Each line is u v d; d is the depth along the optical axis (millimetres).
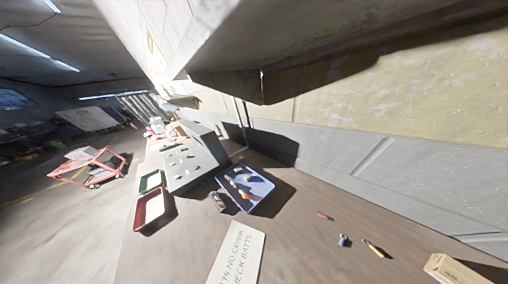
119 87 11087
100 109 5360
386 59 156
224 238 293
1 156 3774
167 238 315
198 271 246
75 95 9695
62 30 3816
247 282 220
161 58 835
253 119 486
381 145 223
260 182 439
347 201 326
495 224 179
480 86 124
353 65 181
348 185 338
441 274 182
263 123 449
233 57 153
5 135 4262
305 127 320
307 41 142
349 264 220
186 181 452
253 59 186
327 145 306
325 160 343
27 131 4998
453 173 177
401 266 208
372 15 101
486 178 159
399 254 221
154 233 333
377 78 172
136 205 417
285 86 286
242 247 270
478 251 209
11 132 4474
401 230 252
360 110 211
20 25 3313
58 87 9014
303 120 311
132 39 1135
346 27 119
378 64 164
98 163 1579
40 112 6244
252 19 74
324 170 370
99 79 9710
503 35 104
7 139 4224
